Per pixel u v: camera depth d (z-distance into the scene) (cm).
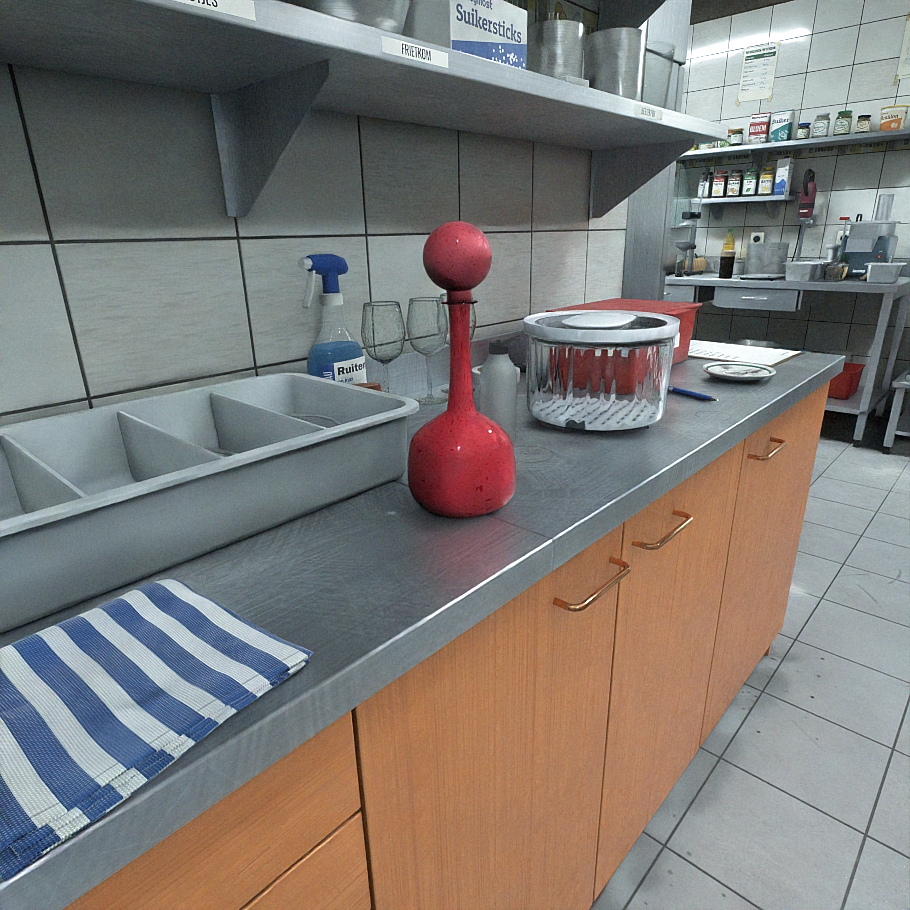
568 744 83.4
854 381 362.6
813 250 397.7
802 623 196.5
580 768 88.4
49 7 52.6
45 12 53.8
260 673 43.3
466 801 66.6
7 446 68.4
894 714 159.3
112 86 76.9
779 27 378.3
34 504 66.7
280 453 63.9
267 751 41.3
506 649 65.7
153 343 87.3
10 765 36.0
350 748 50.7
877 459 332.0
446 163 120.3
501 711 67.9
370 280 113.1
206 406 87.2
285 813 46.9
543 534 64.6
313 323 106.0
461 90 86.6
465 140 122.6
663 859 124.0
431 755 59.7
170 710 40.4
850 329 395.5
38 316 76.5
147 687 42.7
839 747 149.6
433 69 75.9
